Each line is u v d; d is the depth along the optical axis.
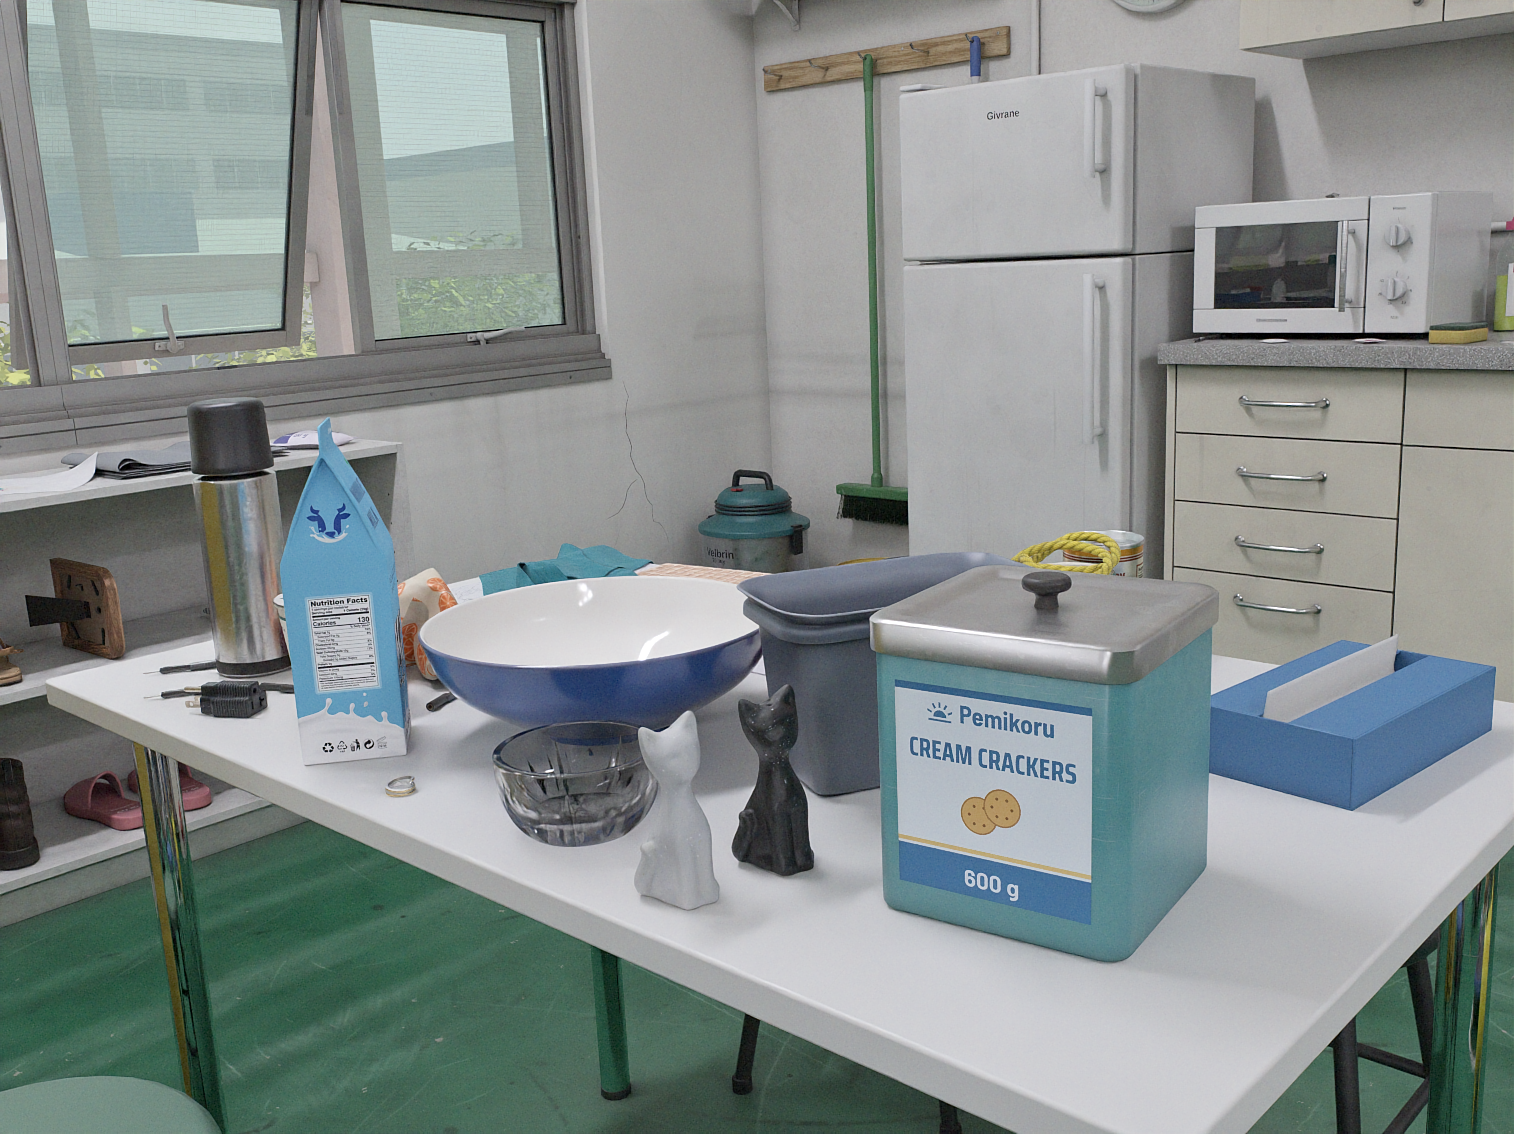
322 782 1.082
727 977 0.773
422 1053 2.082
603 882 0.884
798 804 0.877
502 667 1.026
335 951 2.408
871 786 1.010
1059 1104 0.635
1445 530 2.614
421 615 1.332
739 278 4.296
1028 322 3.015
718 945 0.796
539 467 3.821
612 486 4.019
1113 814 0.735
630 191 3.943
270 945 2.441
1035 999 0.723
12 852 2.580
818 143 4.134
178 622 2.972
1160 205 2.932
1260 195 3.288
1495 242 2.972
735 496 4.047
